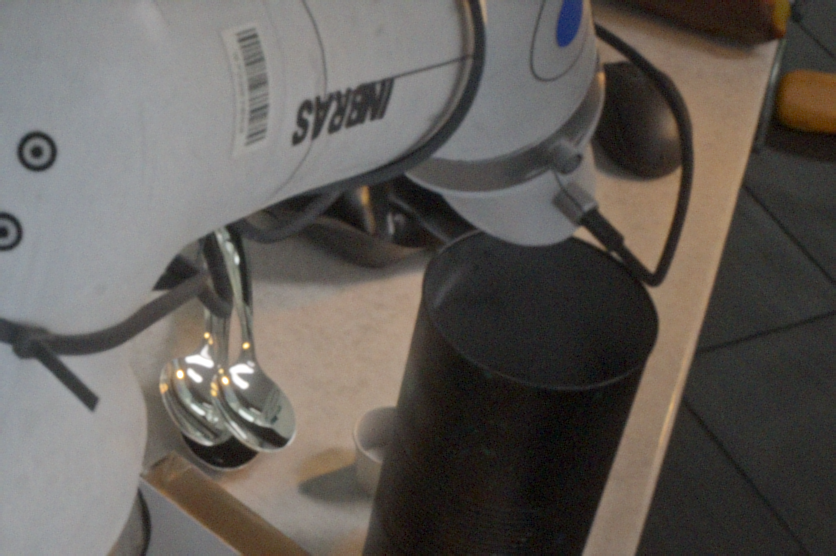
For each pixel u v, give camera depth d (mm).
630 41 1412
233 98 466
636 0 1418
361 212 1224
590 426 904
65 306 457
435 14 549
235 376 1141
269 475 1115
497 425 905
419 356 928
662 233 1272
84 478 485
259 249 1241
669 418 1161
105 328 469
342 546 1082
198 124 456
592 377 983
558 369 999
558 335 988
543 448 907
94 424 486
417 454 948
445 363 907
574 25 648
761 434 2440
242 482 1110
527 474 918
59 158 445
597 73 689
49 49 444
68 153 445
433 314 970
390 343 1191
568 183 710
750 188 2764
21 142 446
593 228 703
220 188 475
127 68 445
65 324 459
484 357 1008
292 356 1179
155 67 447
